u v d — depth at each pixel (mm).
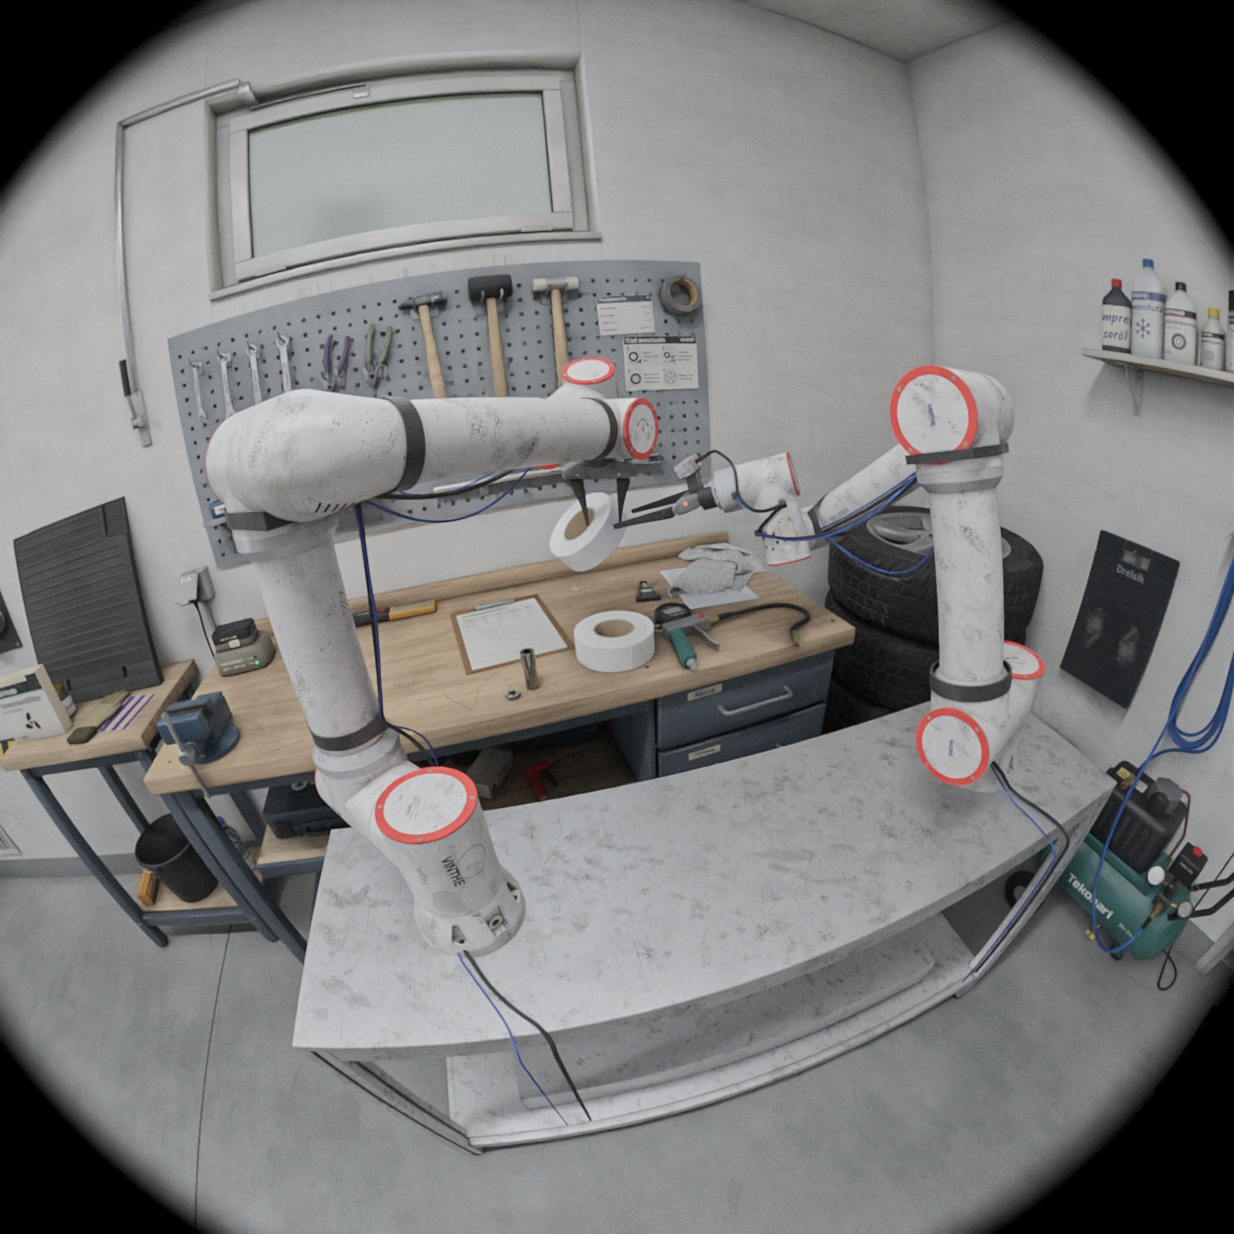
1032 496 1311
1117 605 1029
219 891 1282
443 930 547
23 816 1197
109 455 970
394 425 384
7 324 693
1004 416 502
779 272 1294
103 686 1058
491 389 1225
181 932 1256
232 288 918
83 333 814
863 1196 583
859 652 1391
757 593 1272
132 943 1165
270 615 486
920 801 704
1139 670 967
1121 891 835
